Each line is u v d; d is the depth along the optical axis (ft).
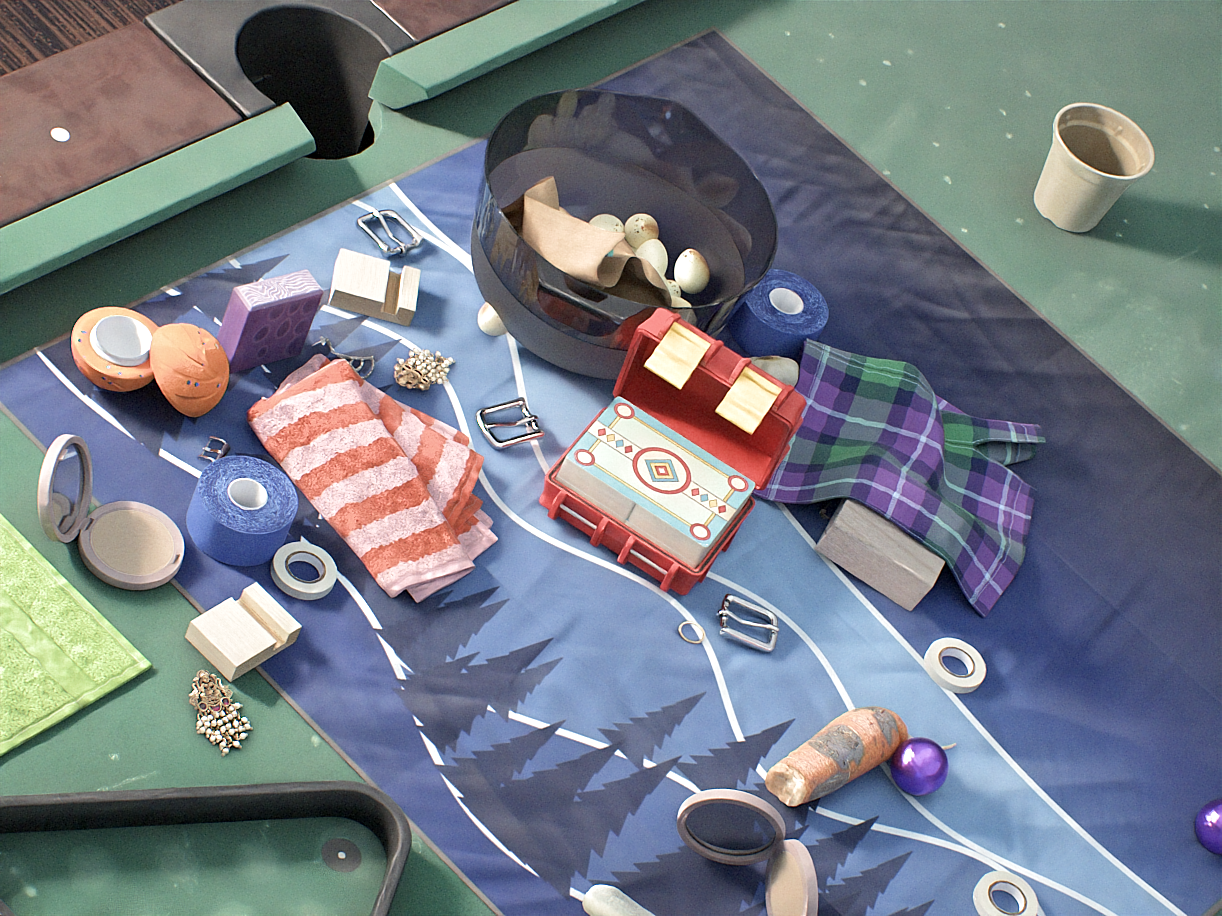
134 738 7.505
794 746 8.120
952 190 9.761
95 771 7.411
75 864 7.232
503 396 8.596
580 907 7.588
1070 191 9.684
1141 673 8.674
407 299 8.630
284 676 7.756
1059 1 10.571
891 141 9.822
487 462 8.422
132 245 8.533
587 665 8.079
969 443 8.969
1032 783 8.292
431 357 8.578
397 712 7.793
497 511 8.321
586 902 6.835
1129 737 8.506
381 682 7.838
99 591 7.752
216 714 7.600
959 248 9.588
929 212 9.659
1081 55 10.415
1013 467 9.043
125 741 7.492
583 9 9.539
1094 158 9.870
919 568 8.495
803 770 7.919
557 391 8.672
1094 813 8.292
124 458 8.042
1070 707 8.509
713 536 8.246
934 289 9.431
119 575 7.761
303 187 8.881
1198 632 8.846
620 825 7.783
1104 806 8.319
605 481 8.252
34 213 8.309
